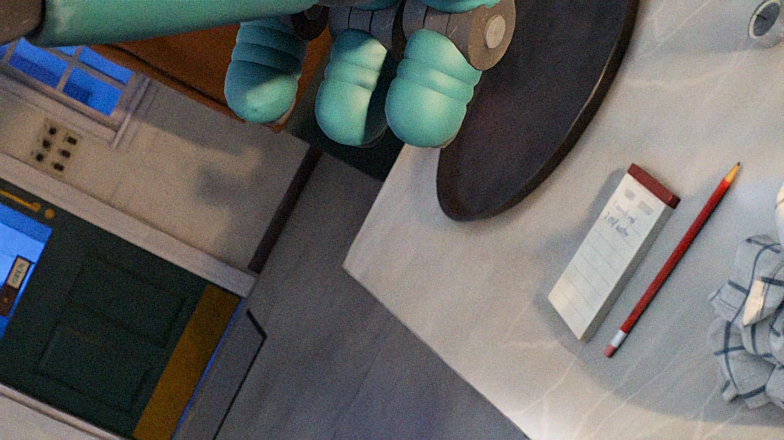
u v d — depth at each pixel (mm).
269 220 5915
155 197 5734
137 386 5913
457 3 155
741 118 823
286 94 175
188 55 3451
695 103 894
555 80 1160
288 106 177
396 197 1462
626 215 895
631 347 819
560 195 1040
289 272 5414
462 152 1308
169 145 5711
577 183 1020
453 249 1211
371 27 170
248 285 5922
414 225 1353
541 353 935
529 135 1156
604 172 982
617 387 811
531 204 1087
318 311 4720
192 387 5987
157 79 3411
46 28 94
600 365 845
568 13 1212
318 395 4241
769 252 635
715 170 824
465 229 1206
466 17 156
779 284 603
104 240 5737
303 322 4839
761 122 797
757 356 652
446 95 159
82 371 5819
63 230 5671
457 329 1107
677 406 735
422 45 159
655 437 741
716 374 714
